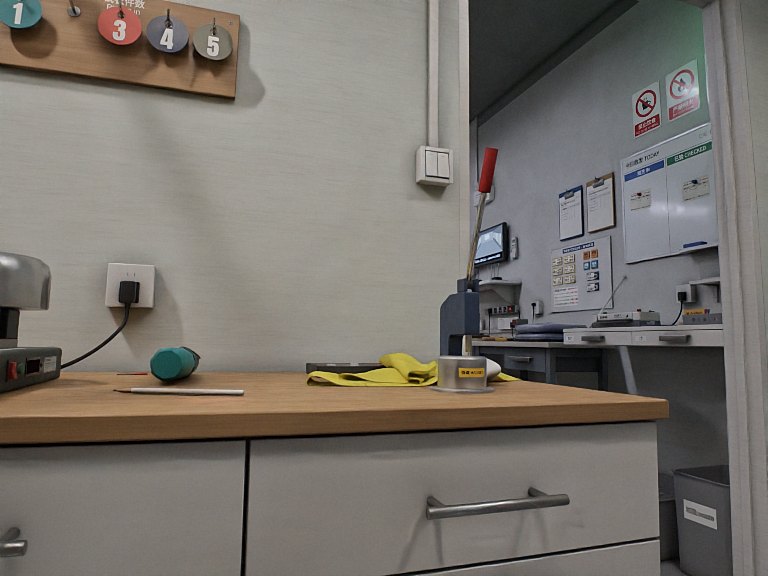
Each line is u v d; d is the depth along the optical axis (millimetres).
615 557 622
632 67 2861
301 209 1165
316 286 1158
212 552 481
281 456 510
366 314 1188
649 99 2732
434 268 1255
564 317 3324
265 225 1136
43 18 1019
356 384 785
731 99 1714
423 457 557
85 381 771
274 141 1161
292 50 1197
